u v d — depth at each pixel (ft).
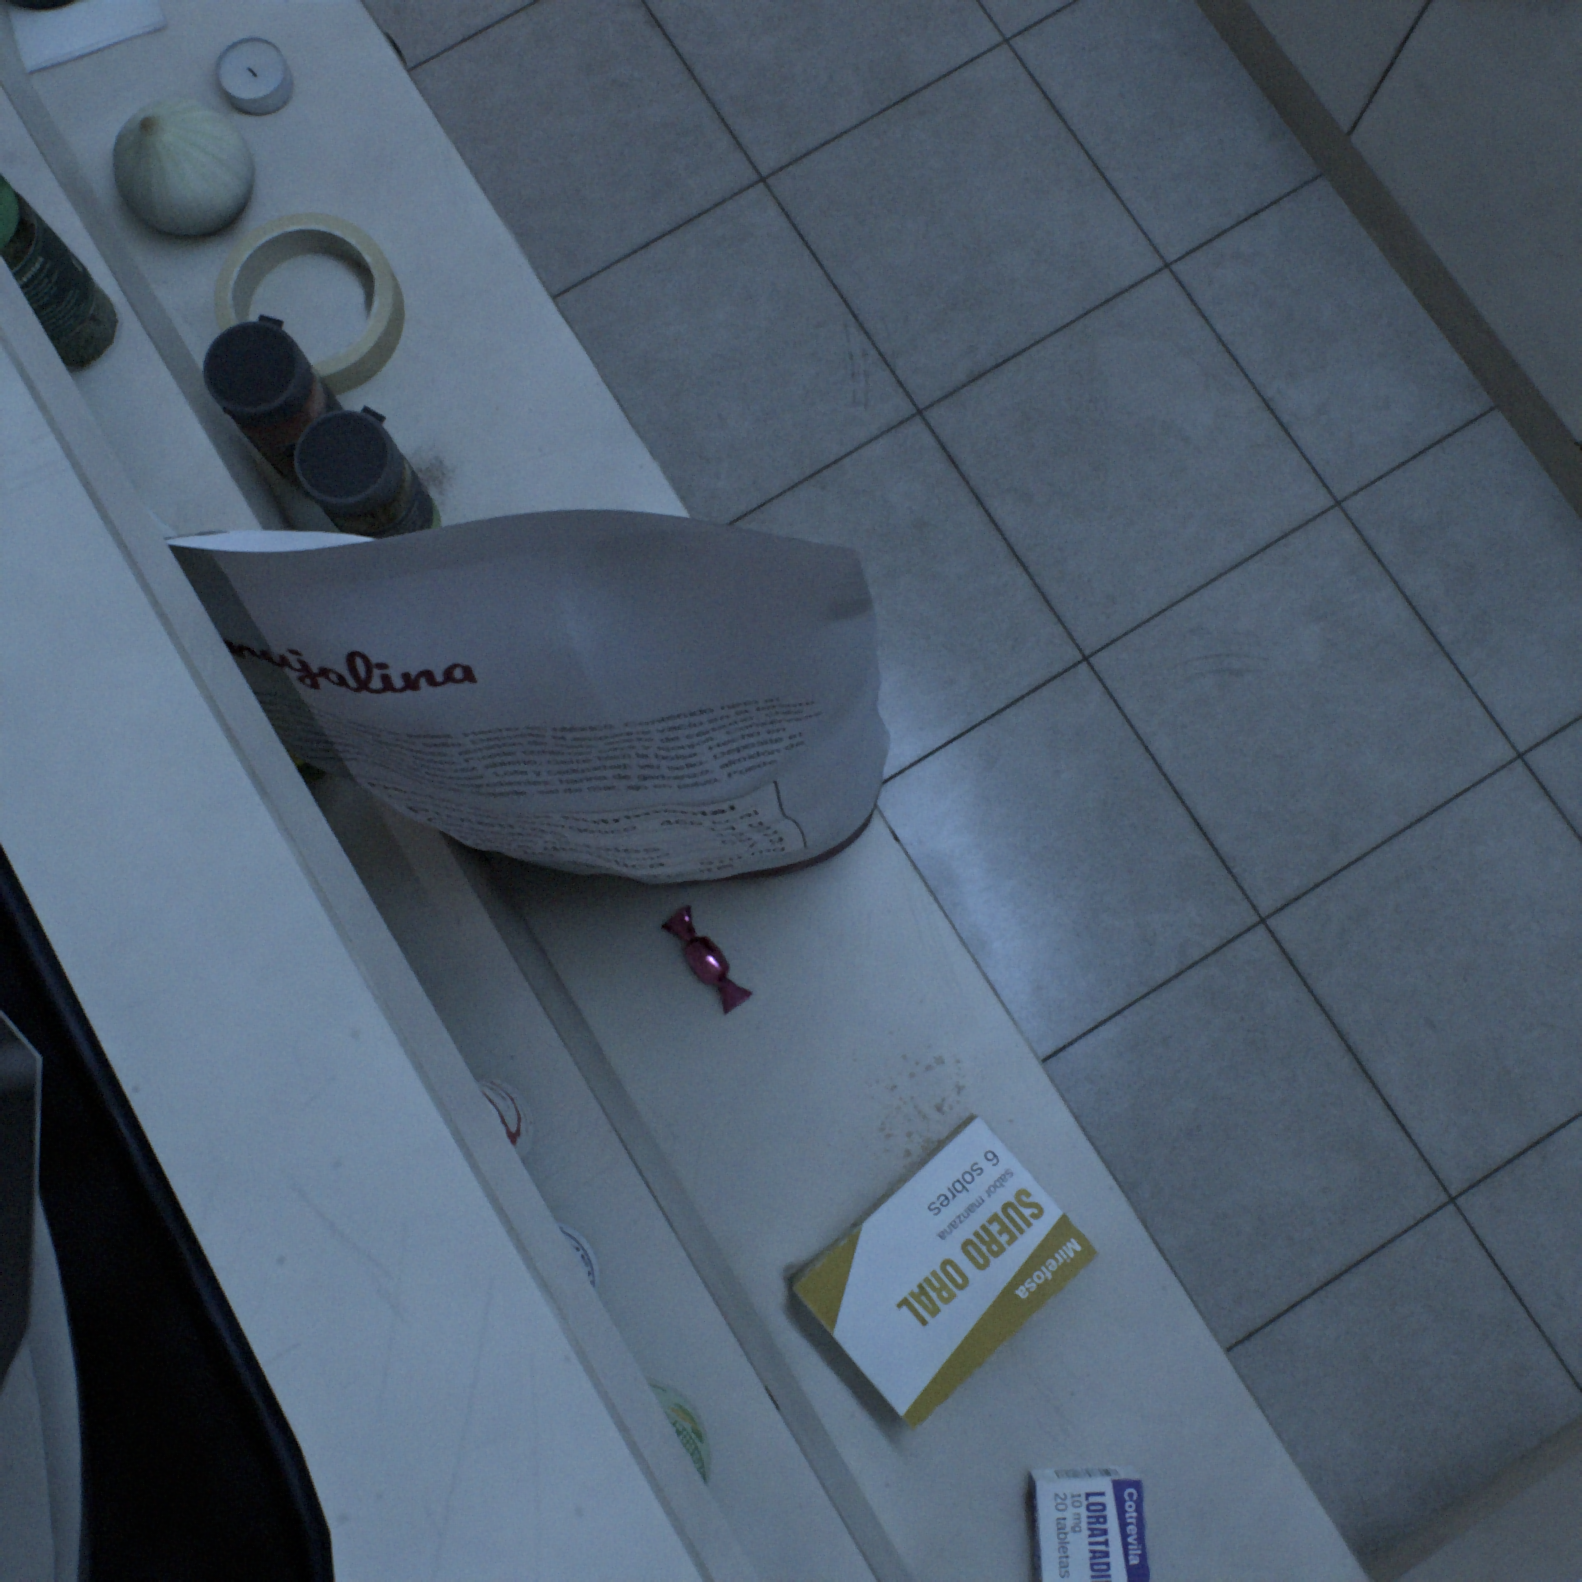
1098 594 5.662
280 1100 0.779
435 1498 0.746
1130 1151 5.306
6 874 0.779
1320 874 5.477
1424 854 5.489
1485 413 5.787
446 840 2.179
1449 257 5.468
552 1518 0.744
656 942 2.522
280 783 0.854
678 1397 1.997
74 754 0.811
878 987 2.509
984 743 5.563
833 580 1.177
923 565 5.683
